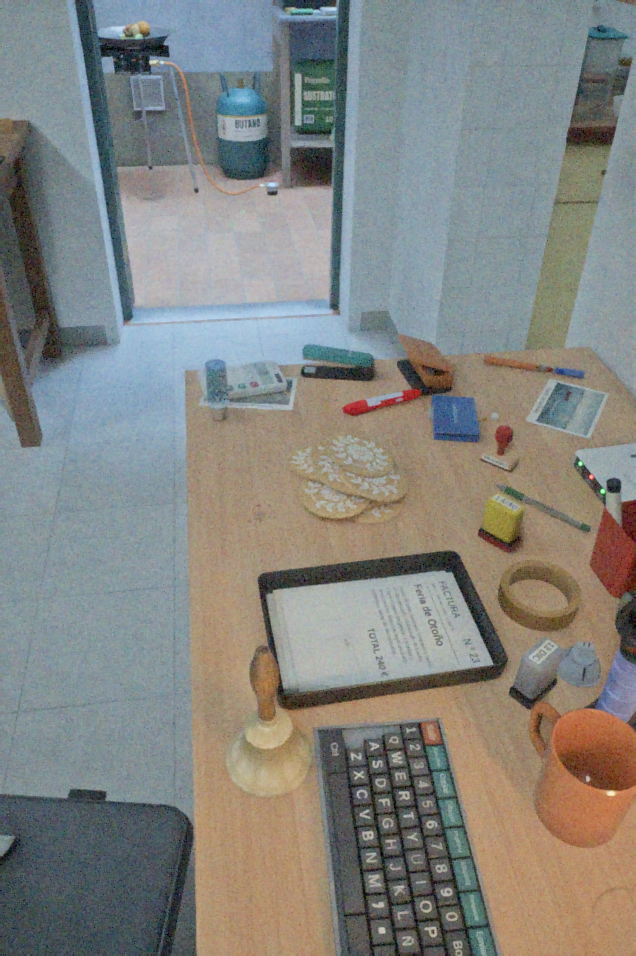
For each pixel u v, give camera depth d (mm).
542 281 2387
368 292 2975
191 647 845
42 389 2673
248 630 865
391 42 2457
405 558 923
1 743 1585
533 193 2185
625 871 662
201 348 2927
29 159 2504
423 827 670
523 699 786
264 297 3294
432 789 698
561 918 631
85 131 2479
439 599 898
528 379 1316
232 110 4320
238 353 2902
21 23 2276
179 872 951
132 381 2727
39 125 2448
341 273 3095
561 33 1941
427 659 828
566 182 2205
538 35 1936
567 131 2093
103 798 1126
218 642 851
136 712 1650
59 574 1970
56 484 2260
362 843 658
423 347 1292
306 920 625
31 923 896
